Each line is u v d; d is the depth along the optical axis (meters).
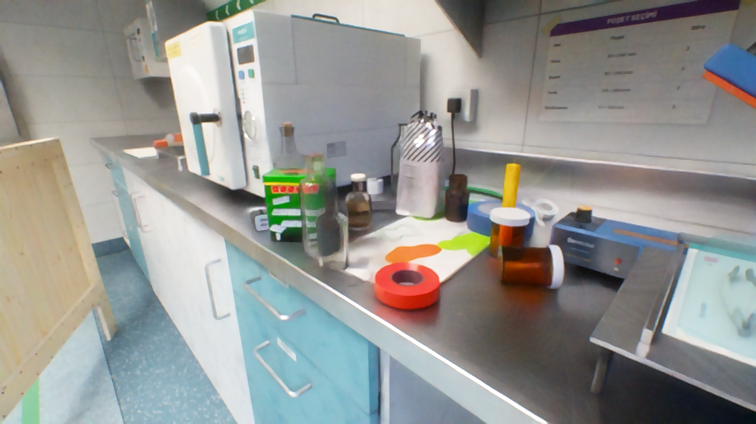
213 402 1.329
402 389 0.495
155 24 1.881
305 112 0.758
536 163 0.835
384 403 0.486
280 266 0.538
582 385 0.289
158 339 1.688
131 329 1.766
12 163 1.164
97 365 1.526
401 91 0.959
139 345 1.648
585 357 0.320
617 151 0.723
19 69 2.108
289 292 0.589
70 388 1.405
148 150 1.681
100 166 2.490
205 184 1.015
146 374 1.471
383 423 0.500
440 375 0.327
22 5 2.060
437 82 1.002
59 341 1.300
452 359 0.320
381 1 1.083
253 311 0.751
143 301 2.013
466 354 0.326
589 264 0.464
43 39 2.152
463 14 0.800
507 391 0.284
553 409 0.267
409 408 0.523
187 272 1.159
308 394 0.631
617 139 0.718
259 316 0.730
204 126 0.807
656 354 0.238
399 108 0.968
